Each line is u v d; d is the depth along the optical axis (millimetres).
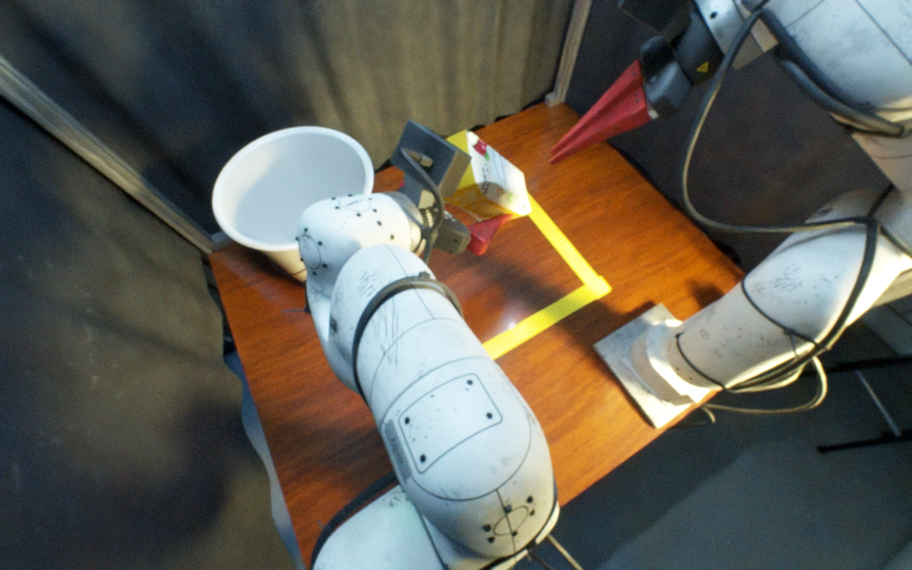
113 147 637
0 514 280
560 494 649
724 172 801
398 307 218
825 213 339
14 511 289
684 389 641
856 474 1285
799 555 1183
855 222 298
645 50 377
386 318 215
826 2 230
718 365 414
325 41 677
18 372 356
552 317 798
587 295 821
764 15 247
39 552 297
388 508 229
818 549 1190
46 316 400
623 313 802
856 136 292
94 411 415
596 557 1183
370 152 935
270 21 610
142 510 397
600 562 1177
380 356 202
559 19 915
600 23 889
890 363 1086
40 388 370
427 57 813
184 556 428
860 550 1188
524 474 163
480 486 154
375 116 878
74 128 553
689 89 341
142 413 481
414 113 898
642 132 939
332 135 685
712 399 1400
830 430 1349
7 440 315
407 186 363
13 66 488
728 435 1343
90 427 398
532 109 1093
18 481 301
